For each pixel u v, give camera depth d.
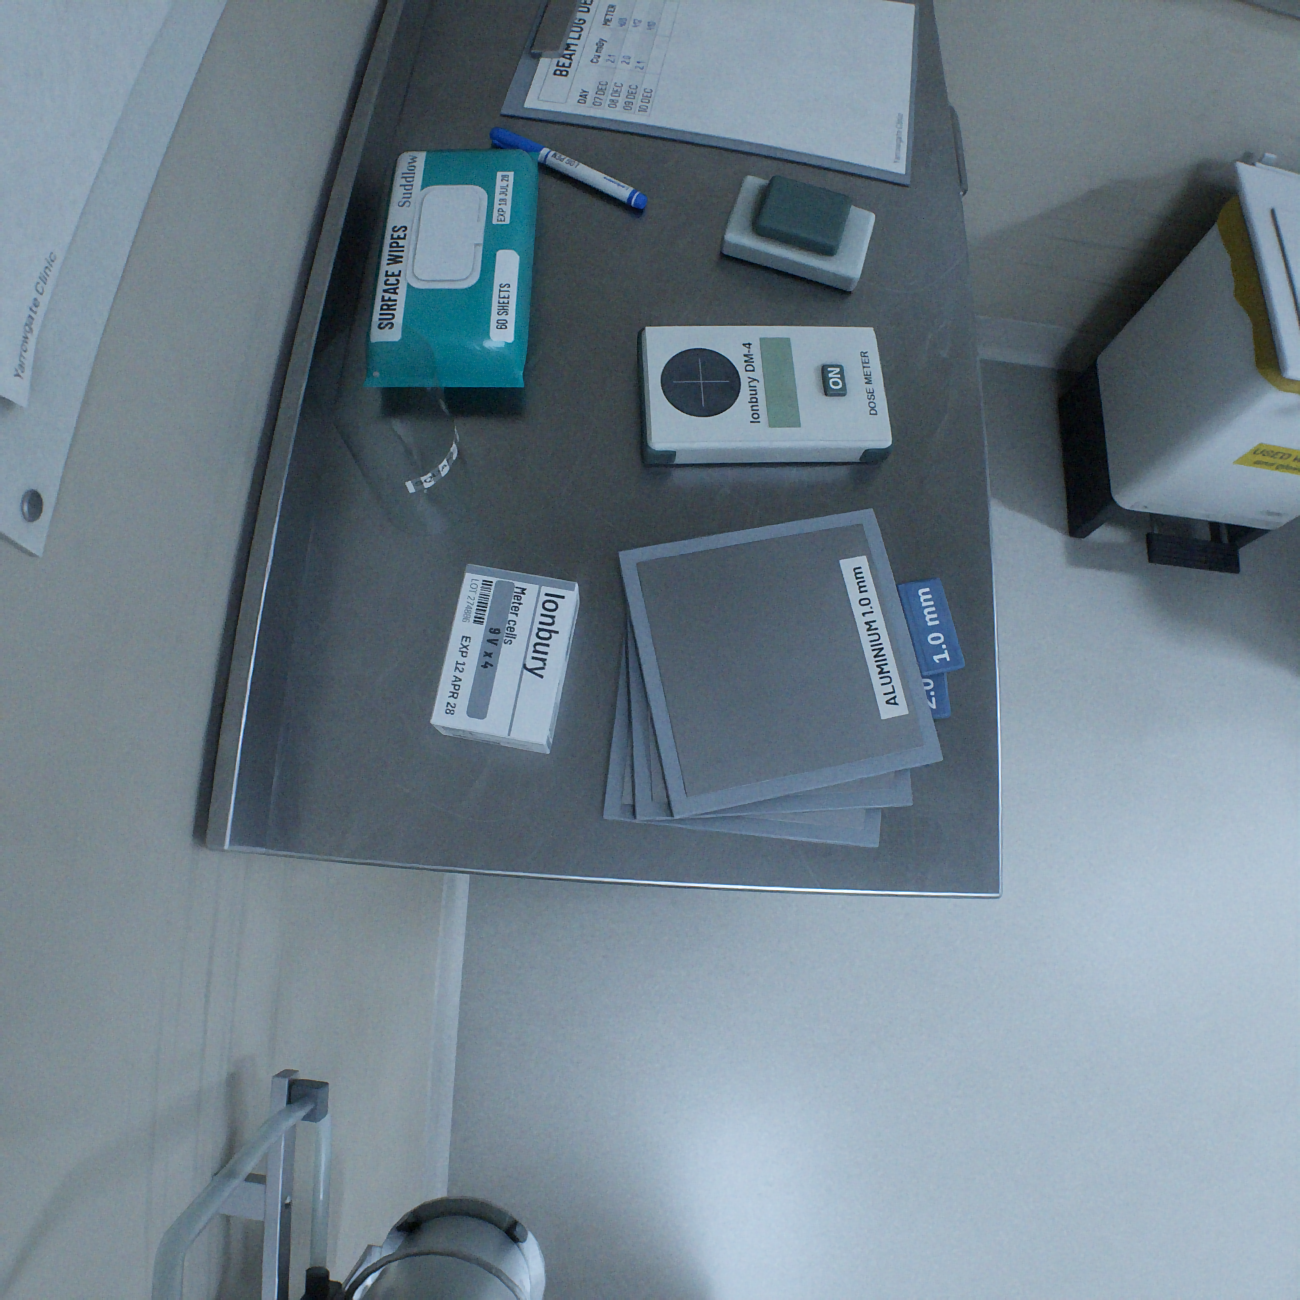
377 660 0.555
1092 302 1.488
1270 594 1.567
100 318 0.337
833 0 0.713
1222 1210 1.284
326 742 0.542
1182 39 0.941
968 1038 1.354
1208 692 1.513
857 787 0.533
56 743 0.340
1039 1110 1.327
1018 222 1.319
